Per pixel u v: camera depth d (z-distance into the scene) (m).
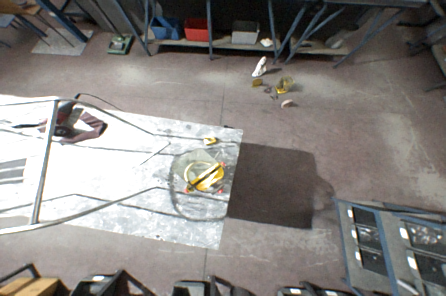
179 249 1.283
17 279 1.175
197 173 0.739
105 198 0.692
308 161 1.567
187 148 0.782
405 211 1.209
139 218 0.667
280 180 1.496
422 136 1.691
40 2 1.552
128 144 0.783
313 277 1.234
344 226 1.288
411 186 1.500
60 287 1.182
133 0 1.704
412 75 1.994
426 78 1.981
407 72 2.010
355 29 1.661
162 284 1.201
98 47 2.060
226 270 1.239
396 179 1.521
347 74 1.979
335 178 1.513
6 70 1.897
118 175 0.728
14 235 1.295
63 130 0.731
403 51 2.143
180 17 1.869
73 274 1.212
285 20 1.759
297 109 1.781
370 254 1.200
